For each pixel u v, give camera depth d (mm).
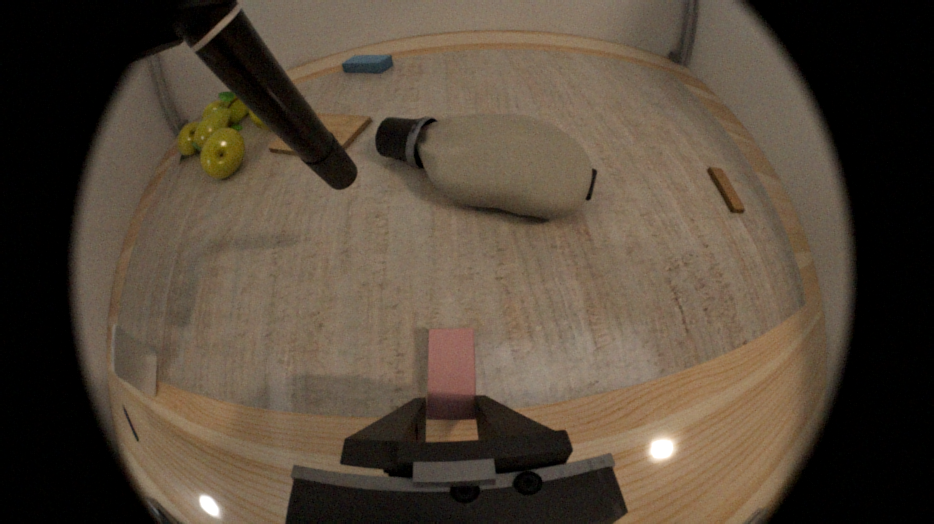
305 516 55
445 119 256
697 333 197
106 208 213
